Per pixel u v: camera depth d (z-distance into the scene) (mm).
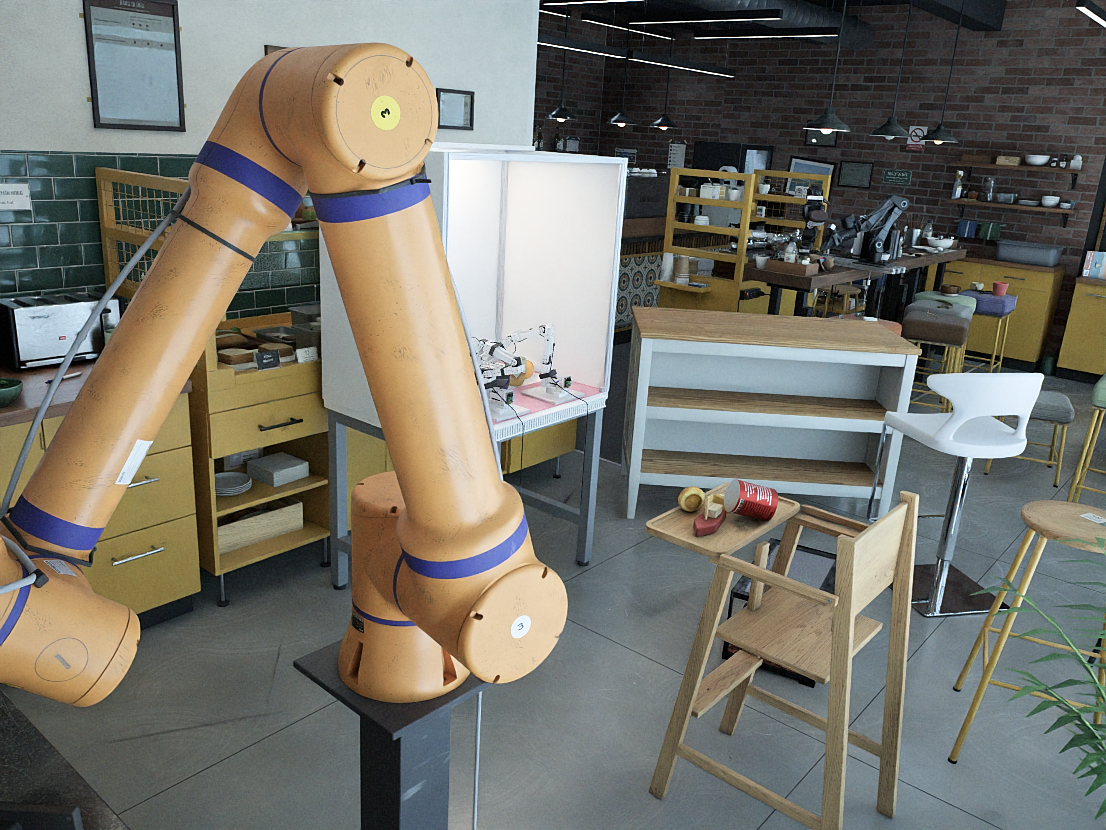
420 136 844
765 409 4051
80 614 819
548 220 3555
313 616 3232
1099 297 7183
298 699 2766
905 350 3934
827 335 4104
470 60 4395
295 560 3631
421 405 958
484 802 2391
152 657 2932
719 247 8651
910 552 2247
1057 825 2438
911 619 3471
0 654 769
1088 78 7283
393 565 1175
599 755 2600
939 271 6851
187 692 2767
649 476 4152
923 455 5378
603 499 4432
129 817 2267
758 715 2828
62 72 3034
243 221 931
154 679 2820
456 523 1031
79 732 2561
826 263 5113
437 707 1257
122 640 844
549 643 1136
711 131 9531
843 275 5150
